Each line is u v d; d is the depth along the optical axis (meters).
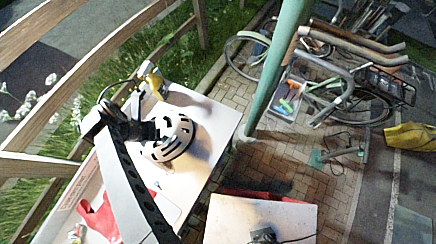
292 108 0.734
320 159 1.336
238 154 1.462
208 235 0.508
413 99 0.767
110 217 0.501
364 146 0.836
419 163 1.348
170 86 0.729
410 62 1.962
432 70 1.898
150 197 0.153
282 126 1.557
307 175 1.366
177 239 0.122
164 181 0.566
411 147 1.294
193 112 0.672
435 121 1.544
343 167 1.367
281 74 0.606
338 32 0.376
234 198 0.558
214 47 1.804
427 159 1.360
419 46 2.125
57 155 1.175
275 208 0.539
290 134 1.523
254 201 0.552
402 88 0.796
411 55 2.015
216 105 0.682
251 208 0.542
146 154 0.523
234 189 1.218
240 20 2.009
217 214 0.537
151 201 0.147
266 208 0.540
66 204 0.479
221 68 1.740
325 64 0.868
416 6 2.779
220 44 1.891
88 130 0.207
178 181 0.566
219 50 1.817
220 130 0.639
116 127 0.254
